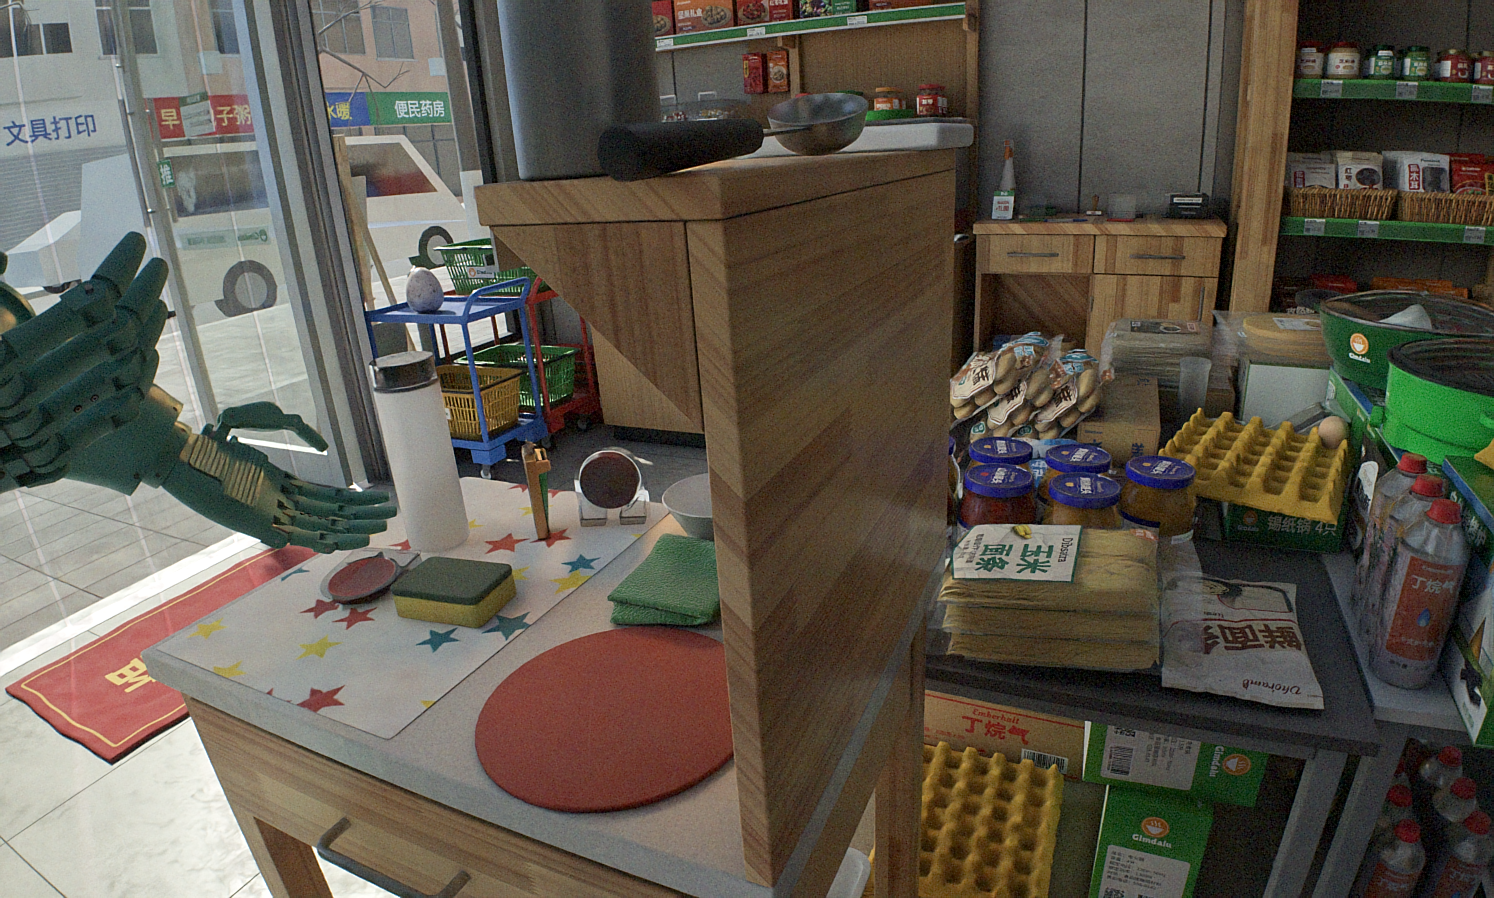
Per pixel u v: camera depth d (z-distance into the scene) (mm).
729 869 459
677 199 318
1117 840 1043
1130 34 2670
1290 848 826
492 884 569
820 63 3100
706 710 587
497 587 734
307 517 642
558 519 922
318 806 644
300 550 2697
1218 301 2862
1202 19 2563
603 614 727
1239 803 984
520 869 544
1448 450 930
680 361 344
